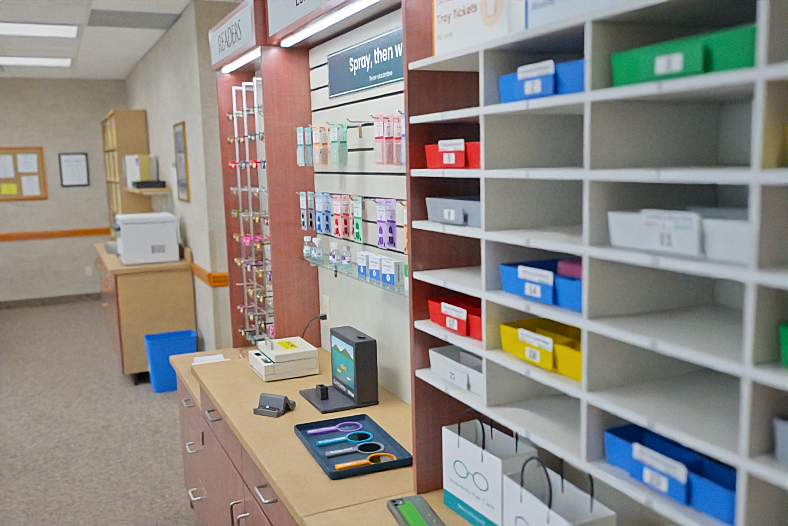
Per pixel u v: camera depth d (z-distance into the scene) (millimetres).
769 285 796
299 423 2063
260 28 2658
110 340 6571
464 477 1477
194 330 5728
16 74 8240
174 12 5129
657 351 1108
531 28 1098
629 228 976
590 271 1035
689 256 895
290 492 1634
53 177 8810
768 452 830
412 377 1573
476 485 1441
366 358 2166
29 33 5747
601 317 1054
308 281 2854
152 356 5317
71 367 6150
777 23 753
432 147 1451
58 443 4459
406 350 2181
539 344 1176
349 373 2209
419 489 1606
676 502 942
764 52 752
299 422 2071
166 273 5586
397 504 1540
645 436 1090
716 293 1136
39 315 8366
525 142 1285
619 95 943
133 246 5581
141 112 7393
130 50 6771
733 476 947
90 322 7914
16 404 5220
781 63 763
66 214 8919
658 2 877
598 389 1068
